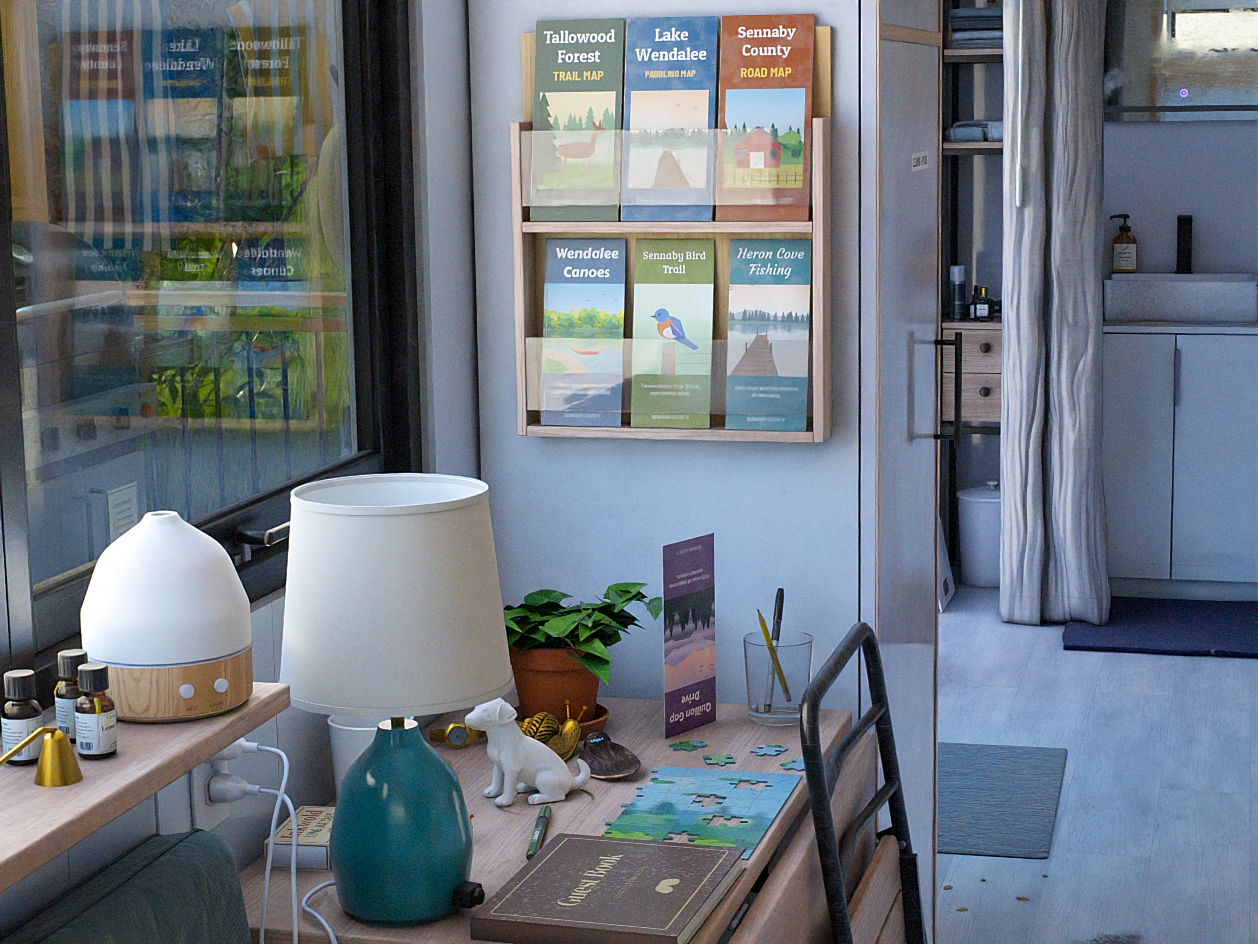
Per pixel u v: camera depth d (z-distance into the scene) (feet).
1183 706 17.884
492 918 6.327
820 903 7.594
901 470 9.273
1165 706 17.892
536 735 7.939
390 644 6.176
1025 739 17.046
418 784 6.418
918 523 9.803
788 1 8.423
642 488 8.869
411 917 6.433
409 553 6.171
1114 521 21.525
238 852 6.961
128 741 5.618
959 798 15.602
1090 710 17.811
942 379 22.811
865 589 8.713
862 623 8.368
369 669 6.182
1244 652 19.358
